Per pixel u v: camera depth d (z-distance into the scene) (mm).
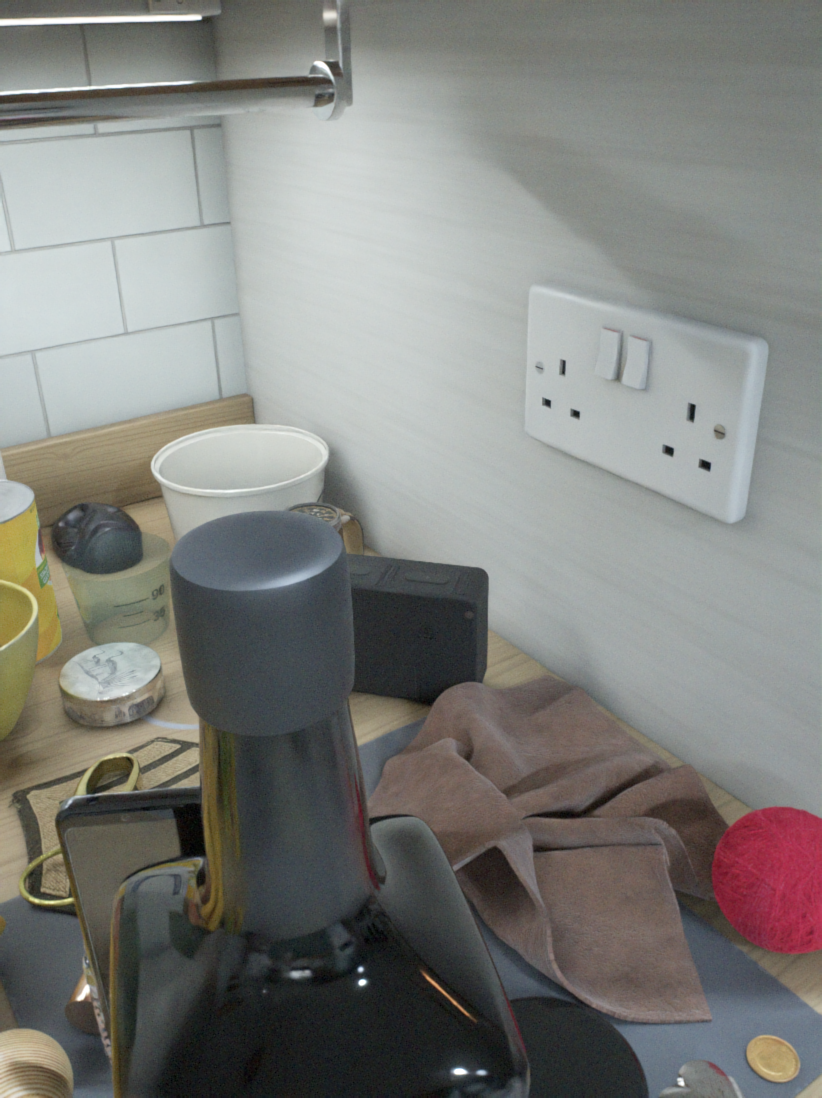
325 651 174
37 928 441
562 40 467
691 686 517
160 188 772
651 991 403
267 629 166
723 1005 398
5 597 583
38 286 747
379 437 711
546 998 392
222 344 850
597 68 454
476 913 444
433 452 658
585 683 591
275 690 172
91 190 743
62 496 806
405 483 699
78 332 776
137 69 729
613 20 439
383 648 572
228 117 767
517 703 580
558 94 479
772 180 397
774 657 465
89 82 714
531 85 492
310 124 671
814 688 450
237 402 865
